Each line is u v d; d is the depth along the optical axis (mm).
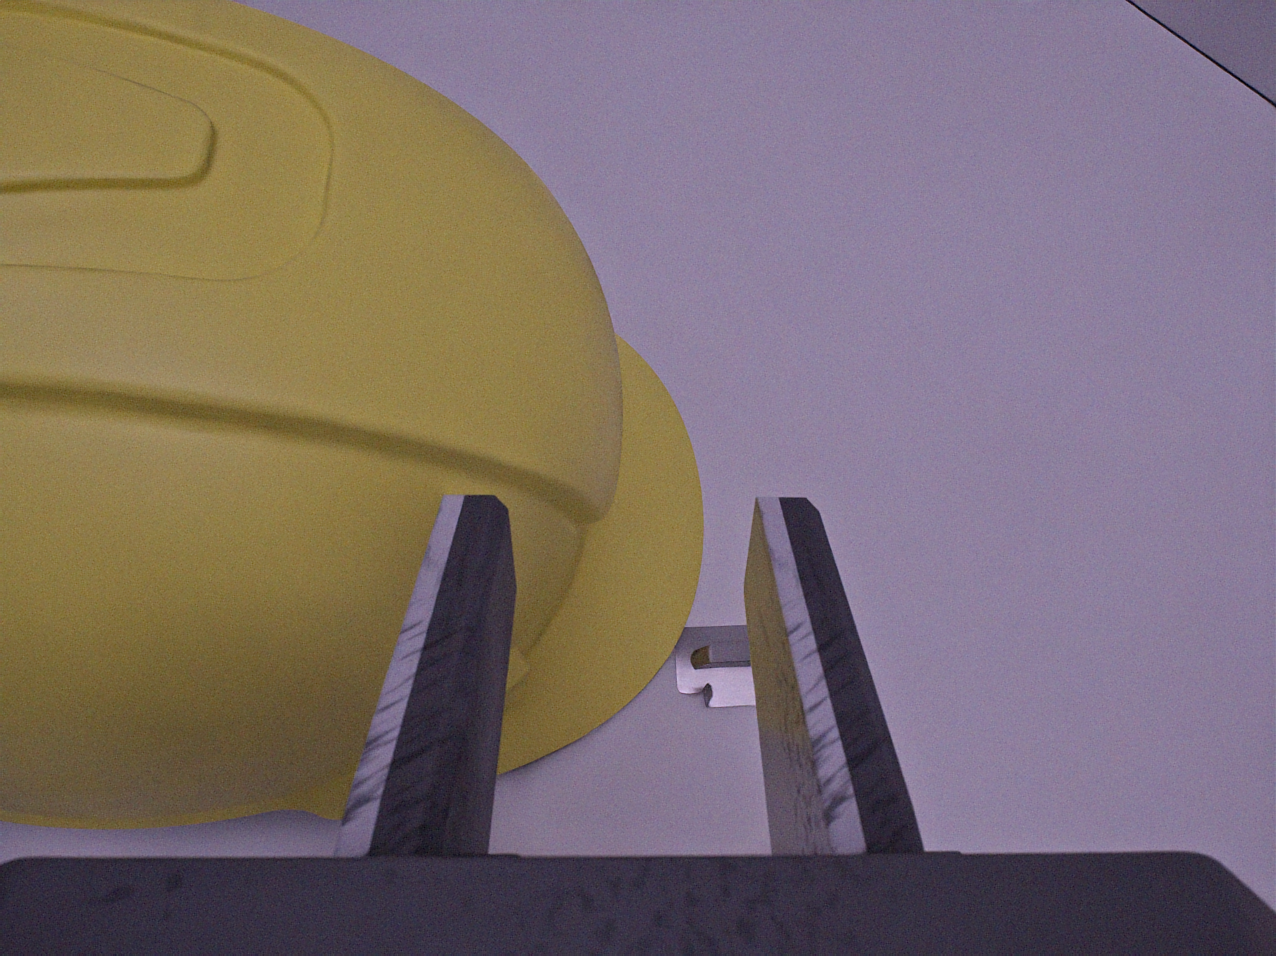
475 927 60
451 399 165
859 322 364
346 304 154
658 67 414
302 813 259
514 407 176
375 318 156
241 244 150
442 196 172
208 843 252
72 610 146
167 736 170
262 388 145
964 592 317
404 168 169
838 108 418
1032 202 407
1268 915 70
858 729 88
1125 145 432
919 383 354
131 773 179
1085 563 328
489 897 62
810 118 412
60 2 157
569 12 423
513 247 182
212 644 159
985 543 326
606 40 418
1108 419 358
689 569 302
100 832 250
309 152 162
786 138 404
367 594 172
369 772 82
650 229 371
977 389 356
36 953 58
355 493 163
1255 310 395
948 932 61
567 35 416
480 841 100
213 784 197
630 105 401
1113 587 325
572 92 400
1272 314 396
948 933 61
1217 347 383
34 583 142
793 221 383
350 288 155
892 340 362
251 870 63
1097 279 391
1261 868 287
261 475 153
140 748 170
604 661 276
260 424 150
